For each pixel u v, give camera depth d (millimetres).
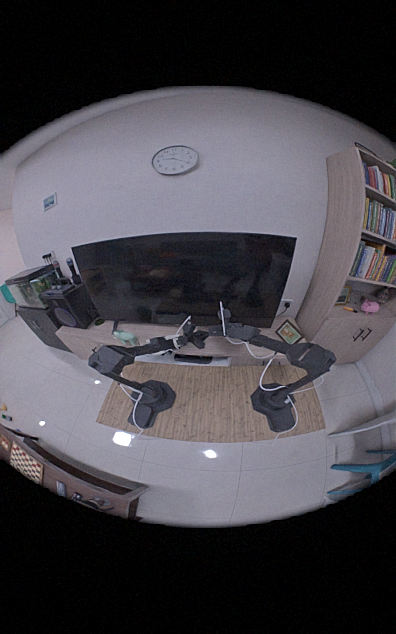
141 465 455
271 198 642
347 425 584
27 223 710
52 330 1044
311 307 934
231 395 635
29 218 679
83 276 792
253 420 505
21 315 999
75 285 920
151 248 663
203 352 857
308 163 422
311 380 363
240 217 746
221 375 744
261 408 551
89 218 764
